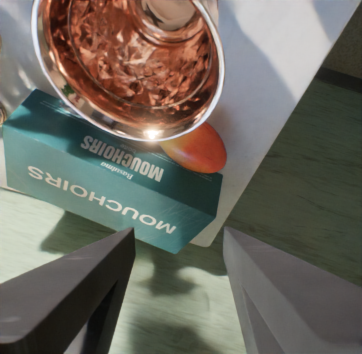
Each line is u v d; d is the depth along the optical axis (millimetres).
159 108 177
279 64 239
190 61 193
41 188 344
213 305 461
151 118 175
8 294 53
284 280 58
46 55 147
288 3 206
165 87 188
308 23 213
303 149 719
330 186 661
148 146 328
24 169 322
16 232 473
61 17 143
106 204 338
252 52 237
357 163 724
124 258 86
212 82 141
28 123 287
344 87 924
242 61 244
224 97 272
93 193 327
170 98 179
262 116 279
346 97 898
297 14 210
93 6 167
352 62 942
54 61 152
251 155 317
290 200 616
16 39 275
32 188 348
